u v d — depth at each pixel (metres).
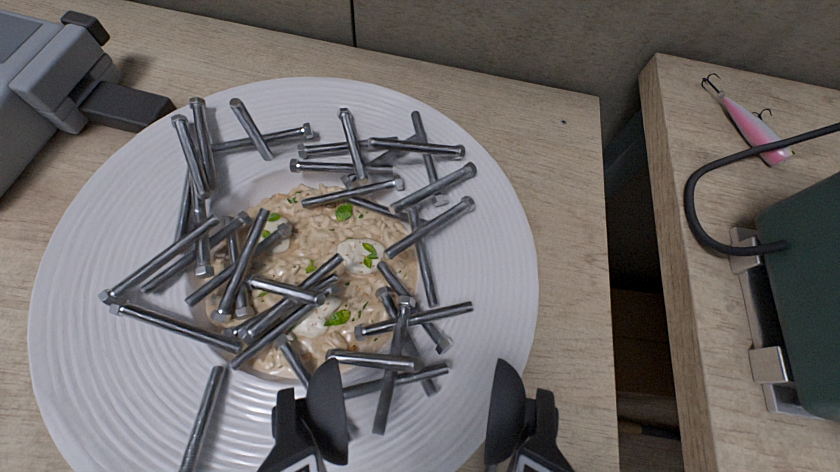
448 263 0.258
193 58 0.351
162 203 0.251
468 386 0.221
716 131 0.304
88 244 0.229
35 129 0.283
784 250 0.217
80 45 0.285
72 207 0.231
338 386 0.134
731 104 0.304
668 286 0.265
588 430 0.257
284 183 0.284
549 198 0.331
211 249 0.257
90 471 0.180
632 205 0.572
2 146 0.265
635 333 0.700
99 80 0.307
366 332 0.226
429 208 0.274
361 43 0.383
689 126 0.303
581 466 0.247
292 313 0.228
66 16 0.290
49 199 0.281
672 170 0.284
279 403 0.133
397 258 0.268
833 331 0.185
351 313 0.245
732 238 0.260
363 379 0.222
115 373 0.205
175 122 0.258
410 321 0.221
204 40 0.362
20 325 0.244
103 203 0.239
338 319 0.241
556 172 0.344
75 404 0.193
